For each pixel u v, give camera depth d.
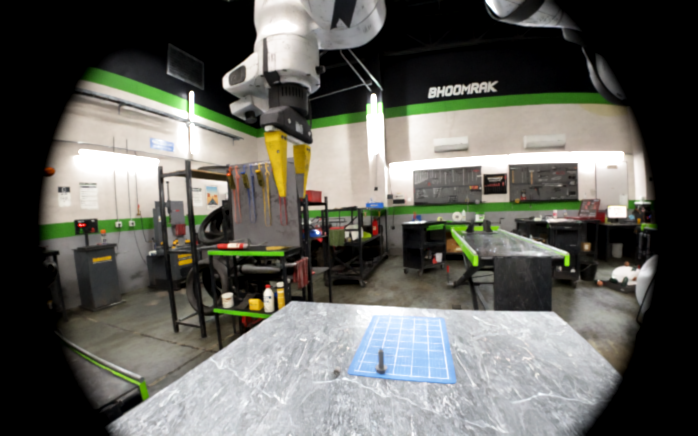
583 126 5.372
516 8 0.258
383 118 6.425
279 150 0.320
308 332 1.034
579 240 3.349
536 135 5.548
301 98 0.342
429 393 0.647
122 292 4.119
